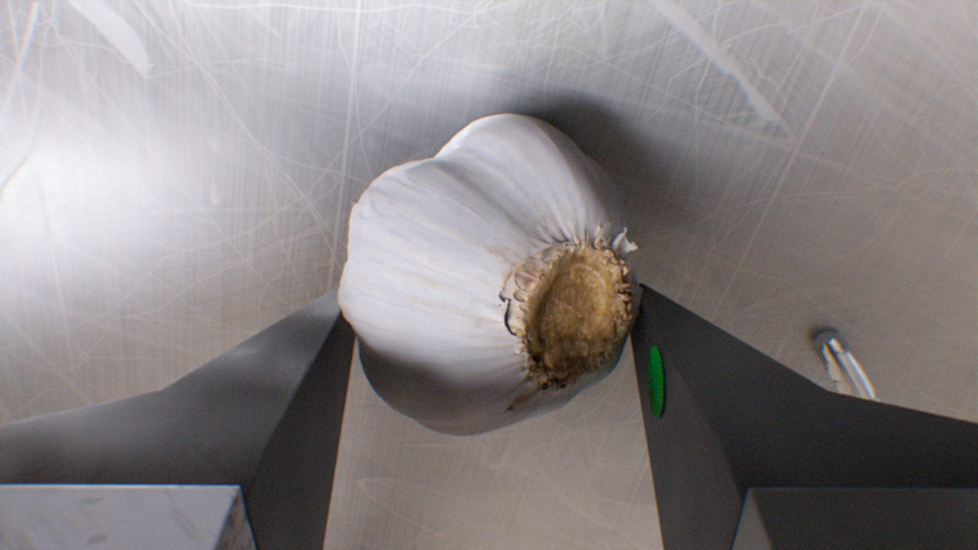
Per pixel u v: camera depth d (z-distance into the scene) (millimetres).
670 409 99
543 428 166
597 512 178
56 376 169
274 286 152
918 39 118
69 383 170
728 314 147
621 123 129
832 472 74
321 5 123
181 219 145
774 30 119
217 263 150
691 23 120
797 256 140
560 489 175
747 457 76
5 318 161
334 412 112
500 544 187
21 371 169
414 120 132
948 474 74
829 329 147
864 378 150
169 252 149
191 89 132
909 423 82
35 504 69
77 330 161
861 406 85
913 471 74
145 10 125
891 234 136
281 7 123
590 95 127
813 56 121
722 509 77
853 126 126
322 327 110
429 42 124
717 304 146
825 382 154
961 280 140
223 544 66
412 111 131
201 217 145
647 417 114
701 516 85
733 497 74
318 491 101
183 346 162
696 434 87
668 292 146
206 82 131
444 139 133
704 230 138
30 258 153
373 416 168
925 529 66
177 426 82
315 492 100
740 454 76
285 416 85
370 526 187
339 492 181
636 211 137
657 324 110
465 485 177
